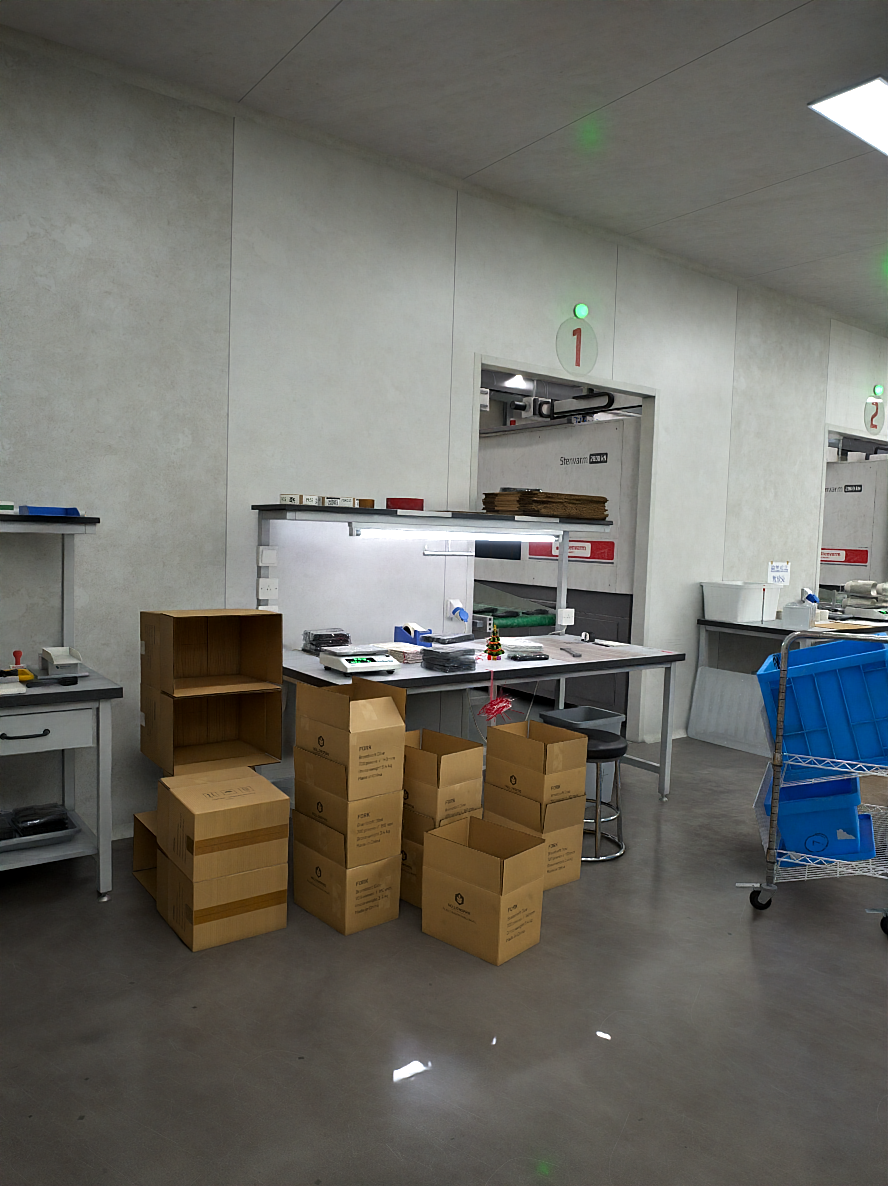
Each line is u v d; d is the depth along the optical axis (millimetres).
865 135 3567
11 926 2668
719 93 3309
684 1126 1847
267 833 2661
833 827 3040
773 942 2731
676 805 4144
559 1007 2316
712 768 4848
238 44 3078
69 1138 1746
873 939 2767
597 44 3009
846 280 5582
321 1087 1945
